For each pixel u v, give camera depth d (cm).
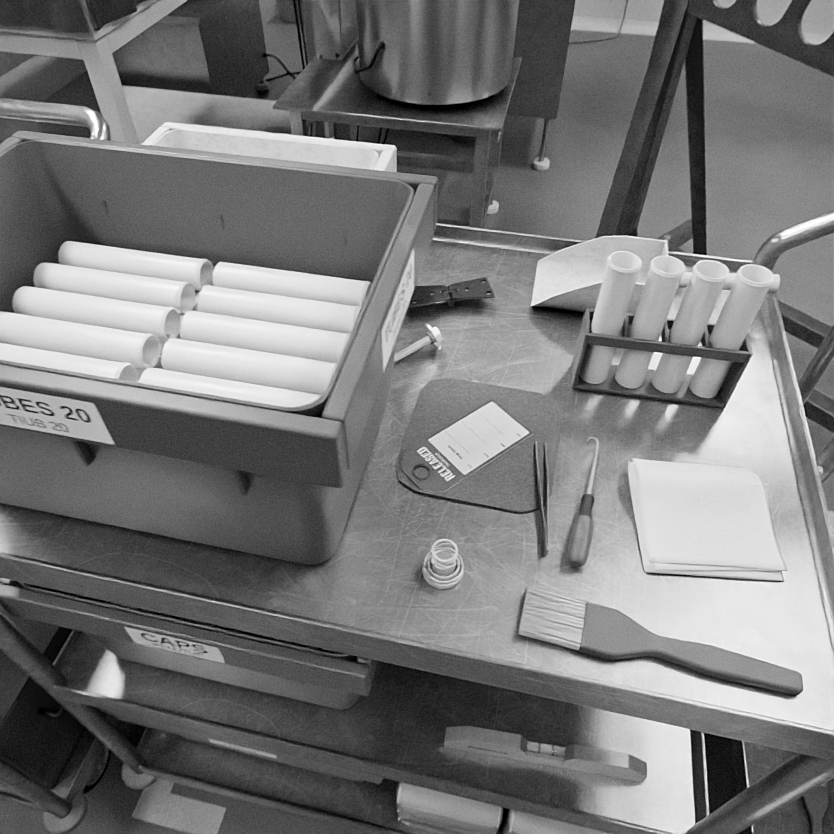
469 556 56.9
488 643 51.7
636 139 160.4
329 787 107.2
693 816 74.1
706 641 51.8
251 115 259.2
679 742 79.3
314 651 64.2
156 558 56.7
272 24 396.4
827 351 103.1
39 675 78.8
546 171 277.1
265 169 57.8
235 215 61.5
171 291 59.0
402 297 49.1
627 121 308.9
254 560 56.6
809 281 226.2
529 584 55.1
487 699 82.7
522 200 261.5
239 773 108.5
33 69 214.4
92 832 117.4
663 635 52.2
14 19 129.6
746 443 65.4
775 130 302.8
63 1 124.2
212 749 111.0
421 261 55.0
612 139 296.7
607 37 379.7
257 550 55.5
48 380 39.9
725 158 284.9
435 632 52.3
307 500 46.9
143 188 61.7
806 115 313.4
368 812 104.8
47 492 55.6
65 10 125.3
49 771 105.1
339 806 105.3
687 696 49.0
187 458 41.7
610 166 280.0
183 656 77.2
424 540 57.9
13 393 40.5
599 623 51.7
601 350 66.8
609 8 384.5
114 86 139.4
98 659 86.0
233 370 52.9
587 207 258.0
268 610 51.4
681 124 306.9
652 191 266.2
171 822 118.4
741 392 70.1
